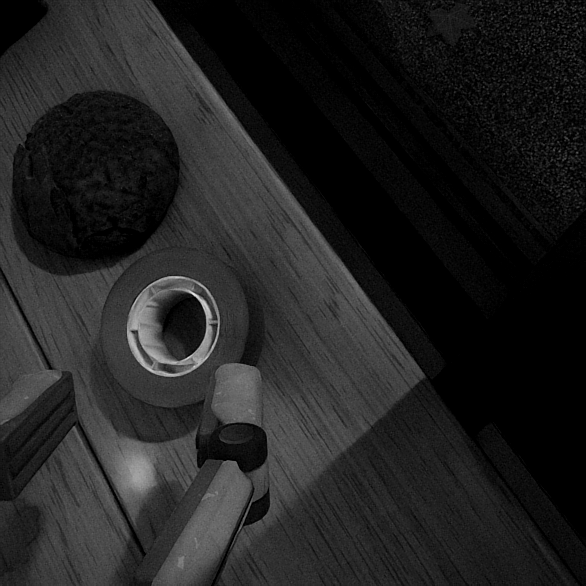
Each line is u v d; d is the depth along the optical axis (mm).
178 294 208
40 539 214
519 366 250
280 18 1141
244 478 103
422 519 182
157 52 241
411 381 191
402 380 192
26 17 255
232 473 99
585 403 179
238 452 104
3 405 127
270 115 1254
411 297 1105
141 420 213
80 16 255
